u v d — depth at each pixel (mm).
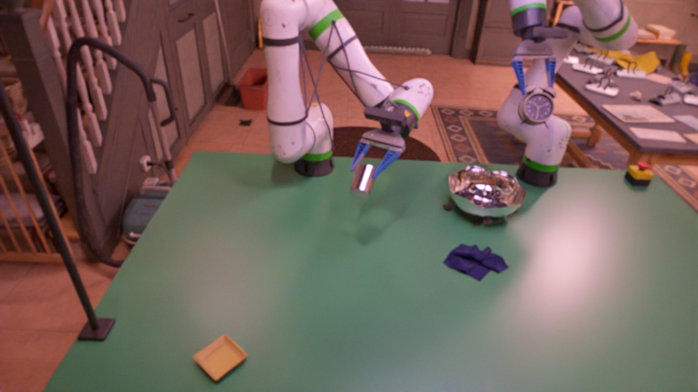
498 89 4796
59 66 1885
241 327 1073
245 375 967
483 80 5019
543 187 1694
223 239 1340
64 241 889
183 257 1265
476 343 1072
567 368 1026
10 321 1944
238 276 1215
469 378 991
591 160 3519
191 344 1025
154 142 2810
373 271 1261
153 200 2358
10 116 733
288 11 1224
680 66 5571
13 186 2287
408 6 5462
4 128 1783
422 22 5570
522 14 1320
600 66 3005
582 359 1049
